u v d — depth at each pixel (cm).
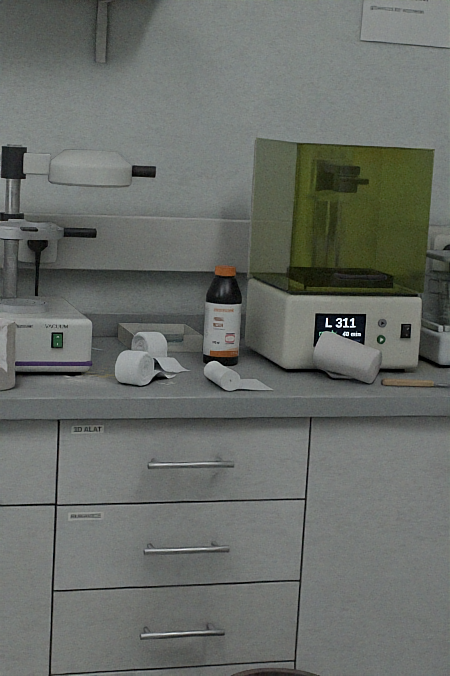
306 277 273.7
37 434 241.6
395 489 261.7
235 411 248.5
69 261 294.5
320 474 257.1
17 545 243.8
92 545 247.5
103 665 251.8
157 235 298.7
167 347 288.5
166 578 252.3
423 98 314.9
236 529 254.4
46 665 248.9
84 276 300.7
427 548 265.5
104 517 247.3
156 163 300.9
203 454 250.3
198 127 302.1
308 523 258.0
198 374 266.5
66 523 245.6
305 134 308.8
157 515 249.9
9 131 291.4
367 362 263.1
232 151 305.0
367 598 263.8
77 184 268.2
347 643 264.3
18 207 274.4
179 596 253.5
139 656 253.4
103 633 250.8
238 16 300.5
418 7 310.6
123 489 247.4
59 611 247.9
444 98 316.2
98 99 295.3
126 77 296.1
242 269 305.0
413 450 261.4
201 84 300.7
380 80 311.4
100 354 281.5
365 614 264.3
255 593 257.5
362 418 257.5
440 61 314.5
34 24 289.3
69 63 292.5
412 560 265.1
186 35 298.1
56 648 248.8
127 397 242.9
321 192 279.4
